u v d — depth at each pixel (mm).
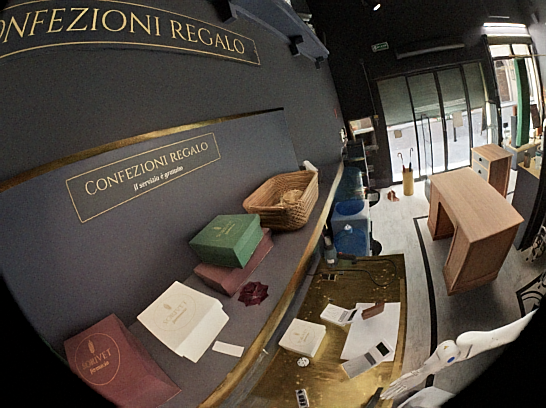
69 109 195
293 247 400
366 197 1909
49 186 136
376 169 3396
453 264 933
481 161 1406
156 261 292
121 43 291
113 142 269
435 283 1047
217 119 548
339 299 742
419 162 2982
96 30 225
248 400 213
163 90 411
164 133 382
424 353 428
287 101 1118
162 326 151
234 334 188
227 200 529
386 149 3239
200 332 162
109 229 227
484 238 639
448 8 1868
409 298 1066
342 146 2728
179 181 401
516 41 1049
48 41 118
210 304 208
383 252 1841
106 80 272
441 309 737
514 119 1399
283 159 896
